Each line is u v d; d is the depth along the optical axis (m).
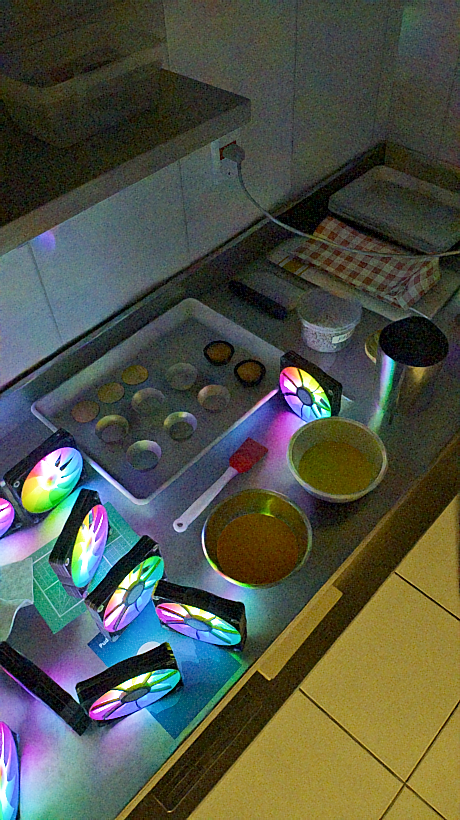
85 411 1.117
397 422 1.080
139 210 1.095
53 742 0.767
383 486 0.995
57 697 0.690
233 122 0.768
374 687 1.615
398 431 1.067
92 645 0.846
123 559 0.801
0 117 0.767
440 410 1.093
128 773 0.742
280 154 1.312
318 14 1.173
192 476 1.024
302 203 1.424
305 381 1.039
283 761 1.510
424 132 1.515
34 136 0.727
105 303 1.152
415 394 1.035
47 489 0.960
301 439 1.012
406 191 1.517
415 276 1.242
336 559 0.916
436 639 1.689
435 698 1.589
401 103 1.512
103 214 1.039
